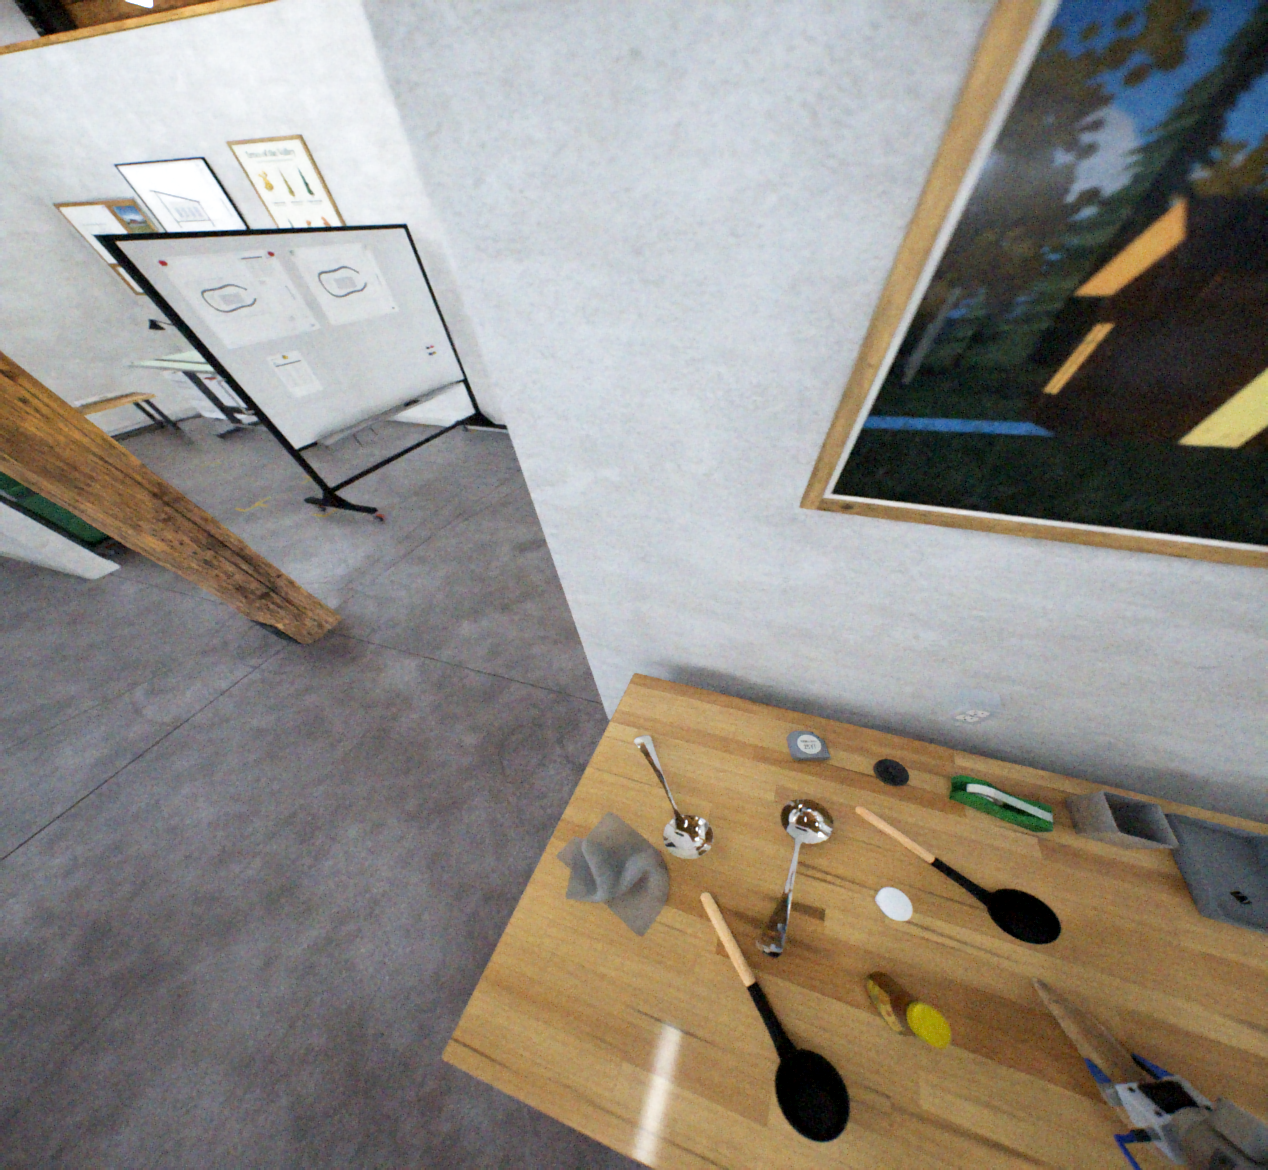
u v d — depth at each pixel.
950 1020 0.619
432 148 0.376
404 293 3.082
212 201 3.245
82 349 4.116
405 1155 1.005
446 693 1.983
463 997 1.207
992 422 0.411
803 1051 0.588
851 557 0.641
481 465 3.808
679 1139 0.545
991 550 0.558
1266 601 0.506
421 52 0.329
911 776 0.885
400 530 3.037
